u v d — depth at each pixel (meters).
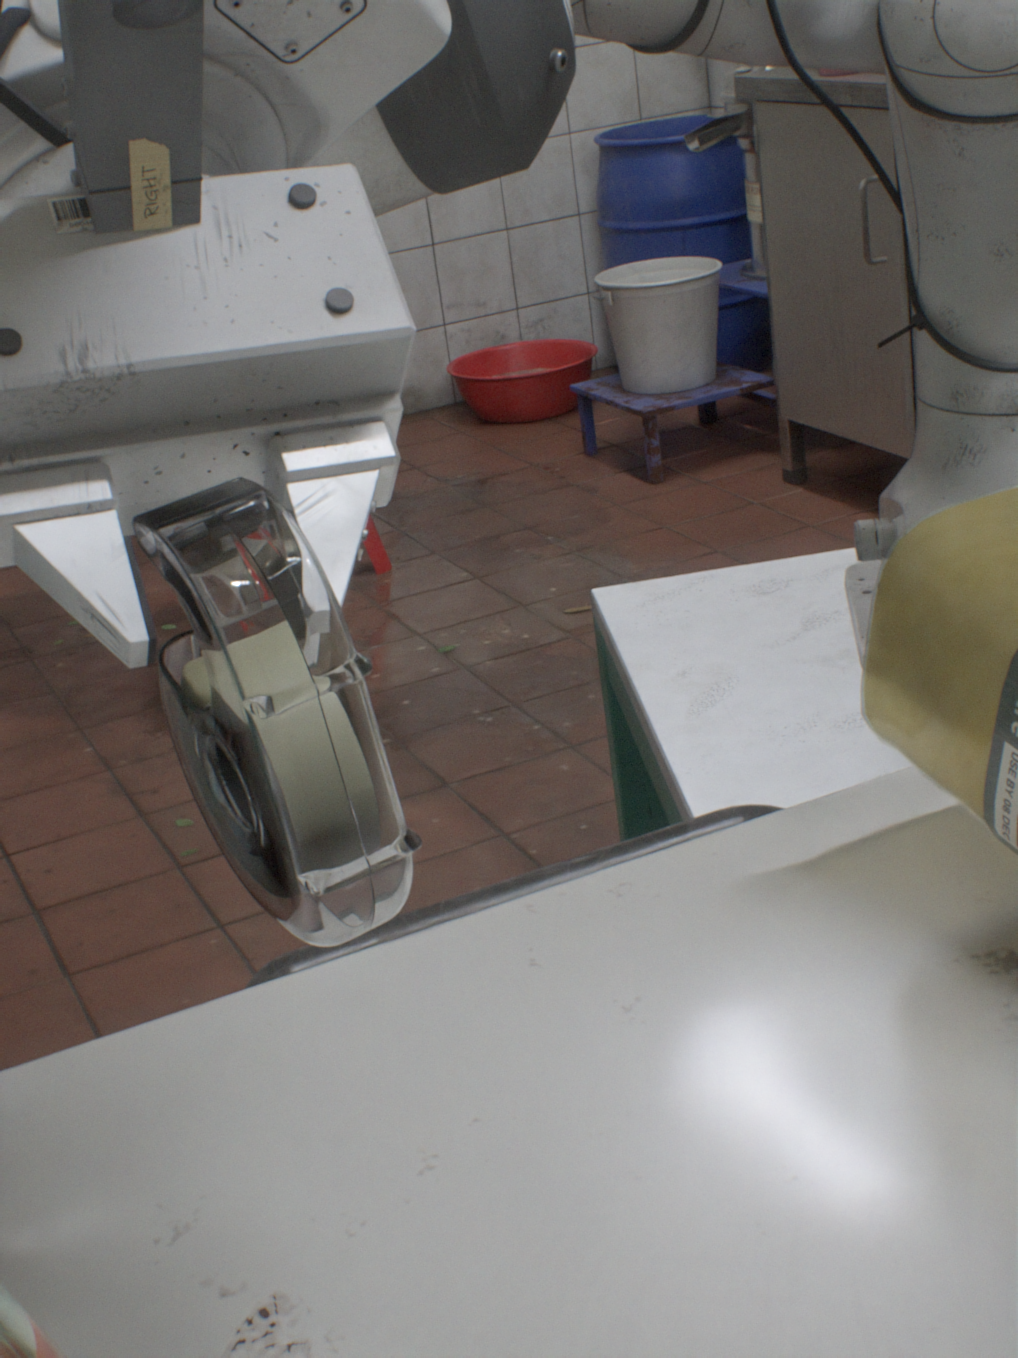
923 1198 0.476
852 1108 0.514
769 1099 0.522
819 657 1.055
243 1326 0.465
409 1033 0.576
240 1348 0.458
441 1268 0.475
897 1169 0.488
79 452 0.406
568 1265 0.470
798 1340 0.436
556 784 2.752
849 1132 0.504
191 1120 0.549
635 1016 0.569
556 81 0.558
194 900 2.565
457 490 4.192
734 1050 0.546
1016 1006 0.548
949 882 0.617
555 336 4.965
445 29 0.449
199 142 0.406
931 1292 0.445
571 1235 0.481
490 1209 0.494
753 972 0.583
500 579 3.606
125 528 0.443
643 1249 0.472
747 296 4.655
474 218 4.785
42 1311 0.480
